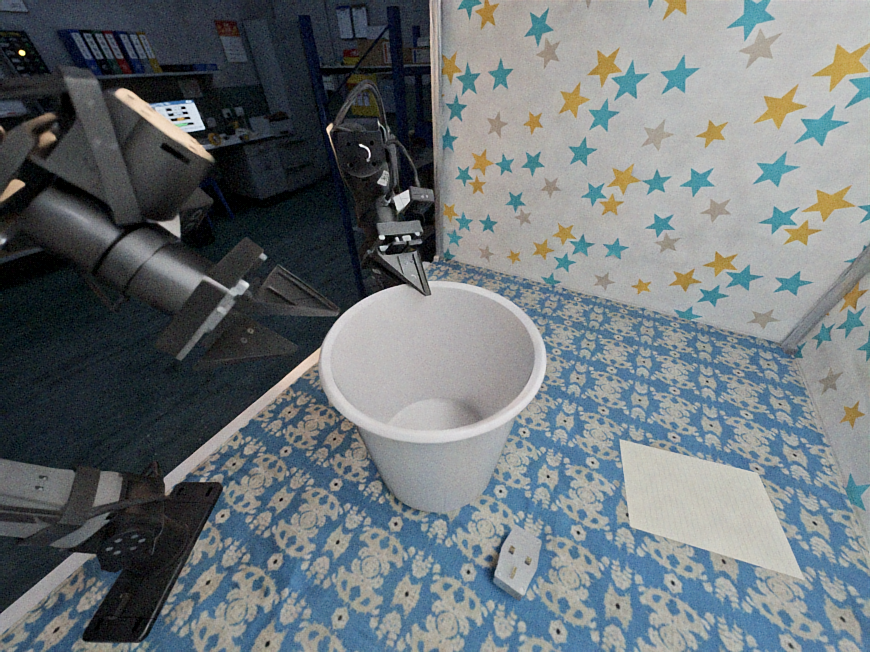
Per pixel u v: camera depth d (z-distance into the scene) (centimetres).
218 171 400.9
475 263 106.5
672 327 81.4
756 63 54.6
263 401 66.2
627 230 78.8
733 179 64.2
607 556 44.7
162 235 24.6
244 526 48.3
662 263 79.1
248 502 50.9
